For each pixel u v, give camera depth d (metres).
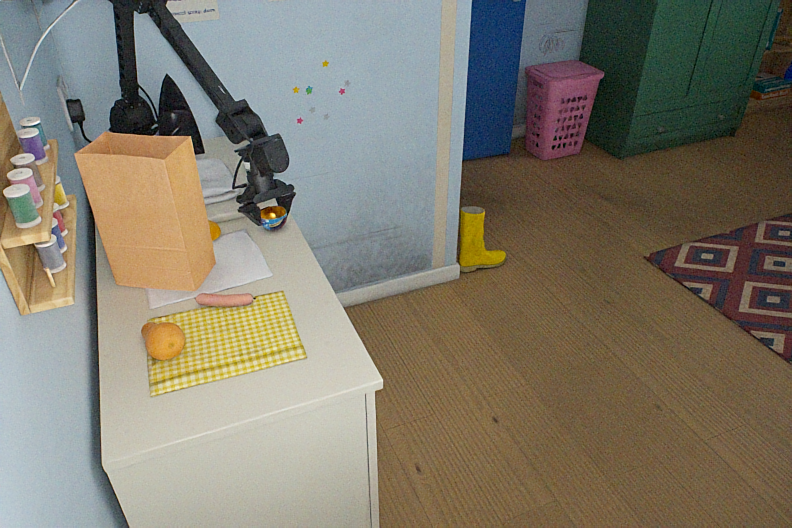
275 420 1.036
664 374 2.291
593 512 1.826
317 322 1.216
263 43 1.955
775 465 1.957
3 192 0.710
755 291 2.687
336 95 2.138
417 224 2.566
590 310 2.603
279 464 1.112
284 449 1.096
